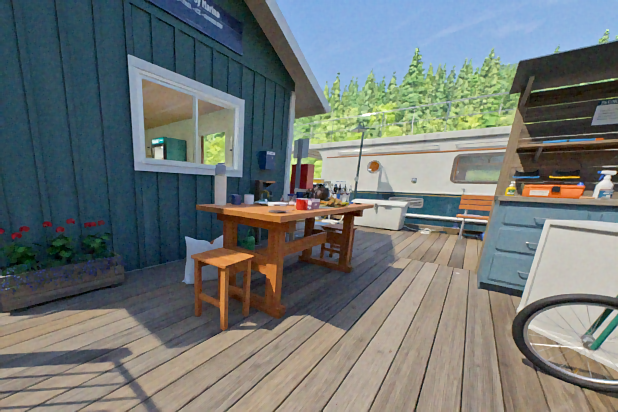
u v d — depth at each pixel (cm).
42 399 104.4
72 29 189.3
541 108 234.4
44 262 178.3
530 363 136.4
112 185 227.6
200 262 165.5
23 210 186.7
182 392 110.1
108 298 195.3
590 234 144.4
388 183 632.3
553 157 233.6
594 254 142.7
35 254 180.5
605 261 138.5
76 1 188.1
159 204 265.2
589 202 185.8
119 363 126.4
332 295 214.0
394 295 218.2
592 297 111.2
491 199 474.1
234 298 201.3
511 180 253.9
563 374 123.8
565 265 154.8
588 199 186.1
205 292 211.7
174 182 275.9
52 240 190.1
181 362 128.5
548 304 120.7
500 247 222.8
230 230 194.1
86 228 218.1
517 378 125.0
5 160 175.0
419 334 160.3
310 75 370.8
